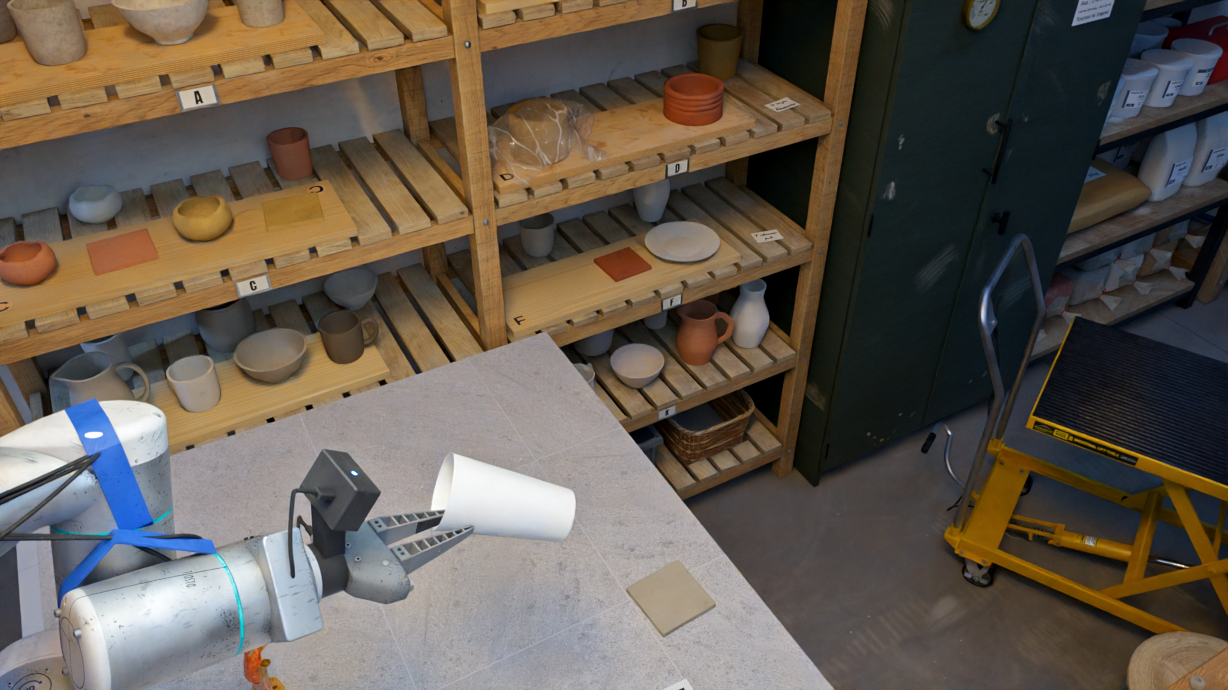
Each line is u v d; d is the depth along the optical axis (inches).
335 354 75.53
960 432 119.10
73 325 60.41
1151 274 138.32
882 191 86.73
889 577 101.58
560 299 83.46
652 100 83.55
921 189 89.44
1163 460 80.62
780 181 98.85
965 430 119.38
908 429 113.61
